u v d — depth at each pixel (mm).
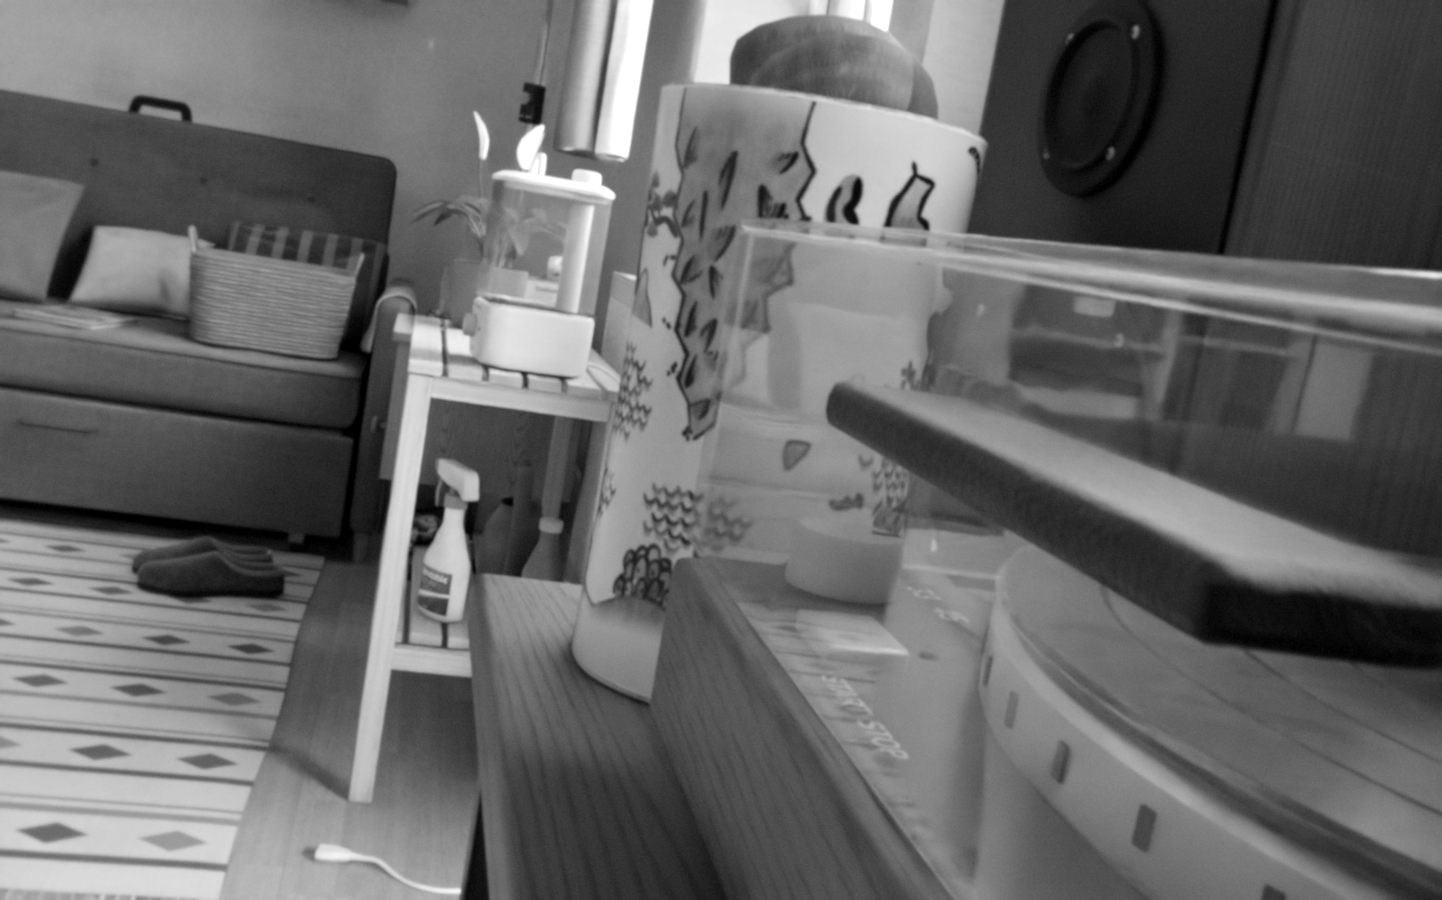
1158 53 417
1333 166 383
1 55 3736
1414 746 187
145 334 3174
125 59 3794
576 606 517
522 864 307
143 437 3118
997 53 506
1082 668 198
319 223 3749
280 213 3725
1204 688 199
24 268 3385
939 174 409
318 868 1828
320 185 3747
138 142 3638
